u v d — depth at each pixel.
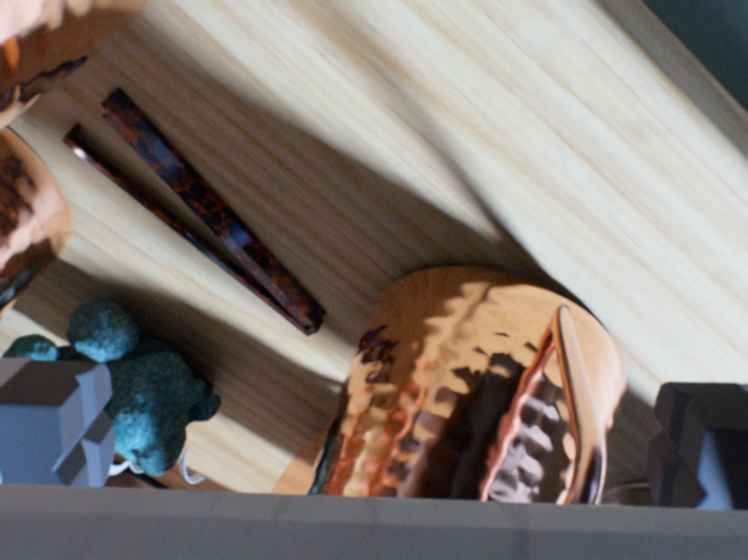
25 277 0.312
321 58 0.222
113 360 0.357
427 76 0.214
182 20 0.231
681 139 0.200
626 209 0.223
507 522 0.061
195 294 0.343
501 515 0.063
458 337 0.242
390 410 0.235
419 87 0.217
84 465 0.107
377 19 0.206
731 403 0.104
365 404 0.242
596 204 0.225
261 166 0.265
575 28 0.188
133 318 0.380
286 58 0.227
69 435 0.102
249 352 0.364
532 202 0.233
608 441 0.255
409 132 0.231
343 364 0.341
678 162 0.205
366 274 0.288
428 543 0.058
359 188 0.256
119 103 0.264
